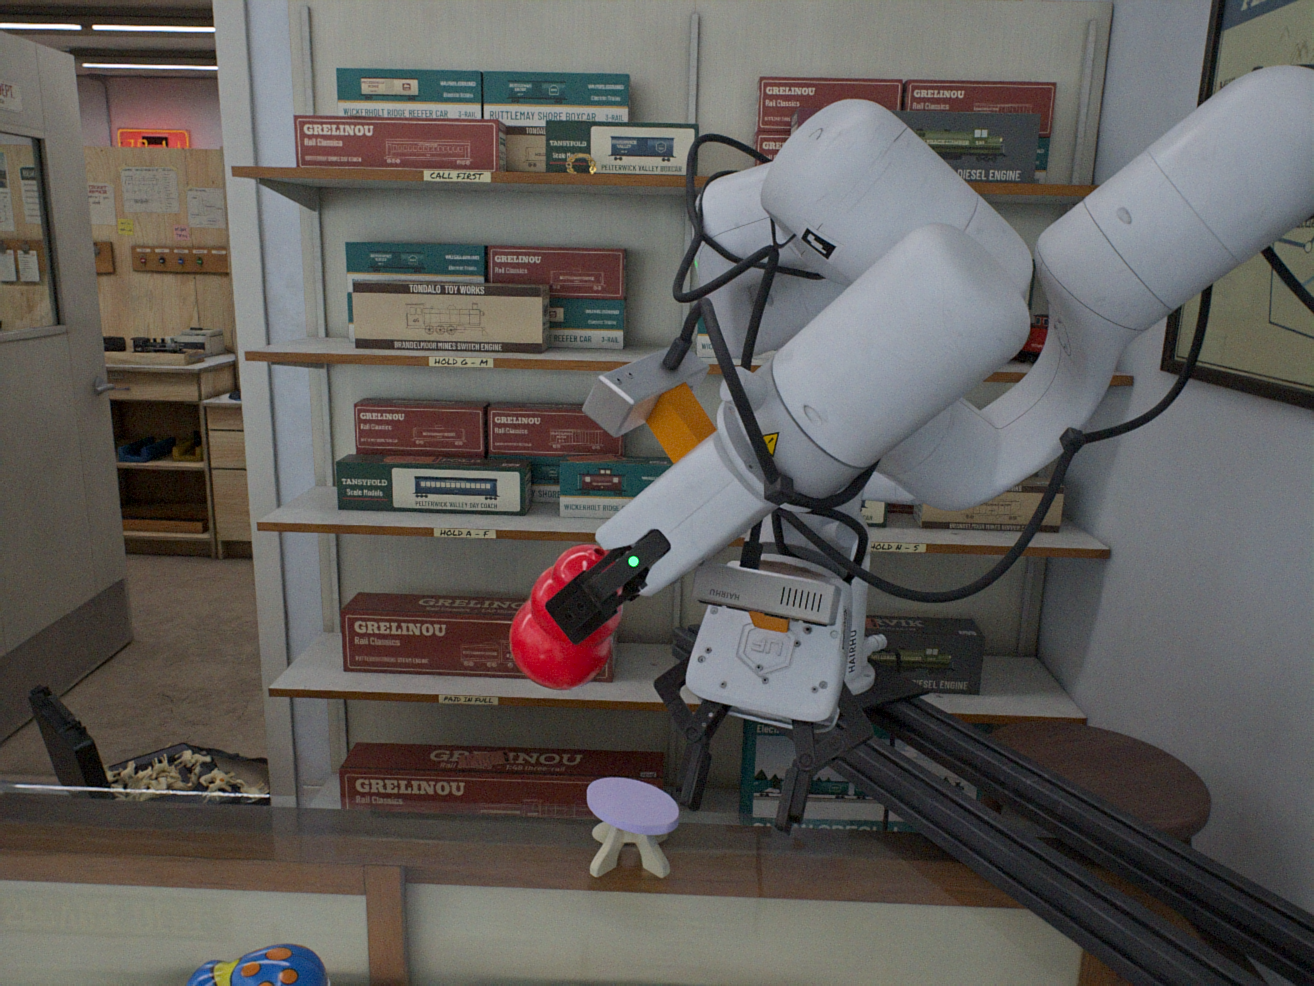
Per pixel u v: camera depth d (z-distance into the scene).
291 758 2.655
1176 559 1.827
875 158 0.484
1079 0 2.186
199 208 5.011
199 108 8.443
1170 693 1.834
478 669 2.311
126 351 4.762
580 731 2.613
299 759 2.675
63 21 5.785
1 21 5.791
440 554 2.514
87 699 3.321
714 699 0.667
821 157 0.493
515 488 2.228
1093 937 0.797
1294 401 1.451
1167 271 0.561
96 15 5.852
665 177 1.954
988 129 2.011
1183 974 0.729
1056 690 2.322
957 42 2.200
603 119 2.164
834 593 0.616
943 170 0.501
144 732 3.110
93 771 2.392
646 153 2.057
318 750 2.667
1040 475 2.404
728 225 0.740
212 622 4.009
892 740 1.304
